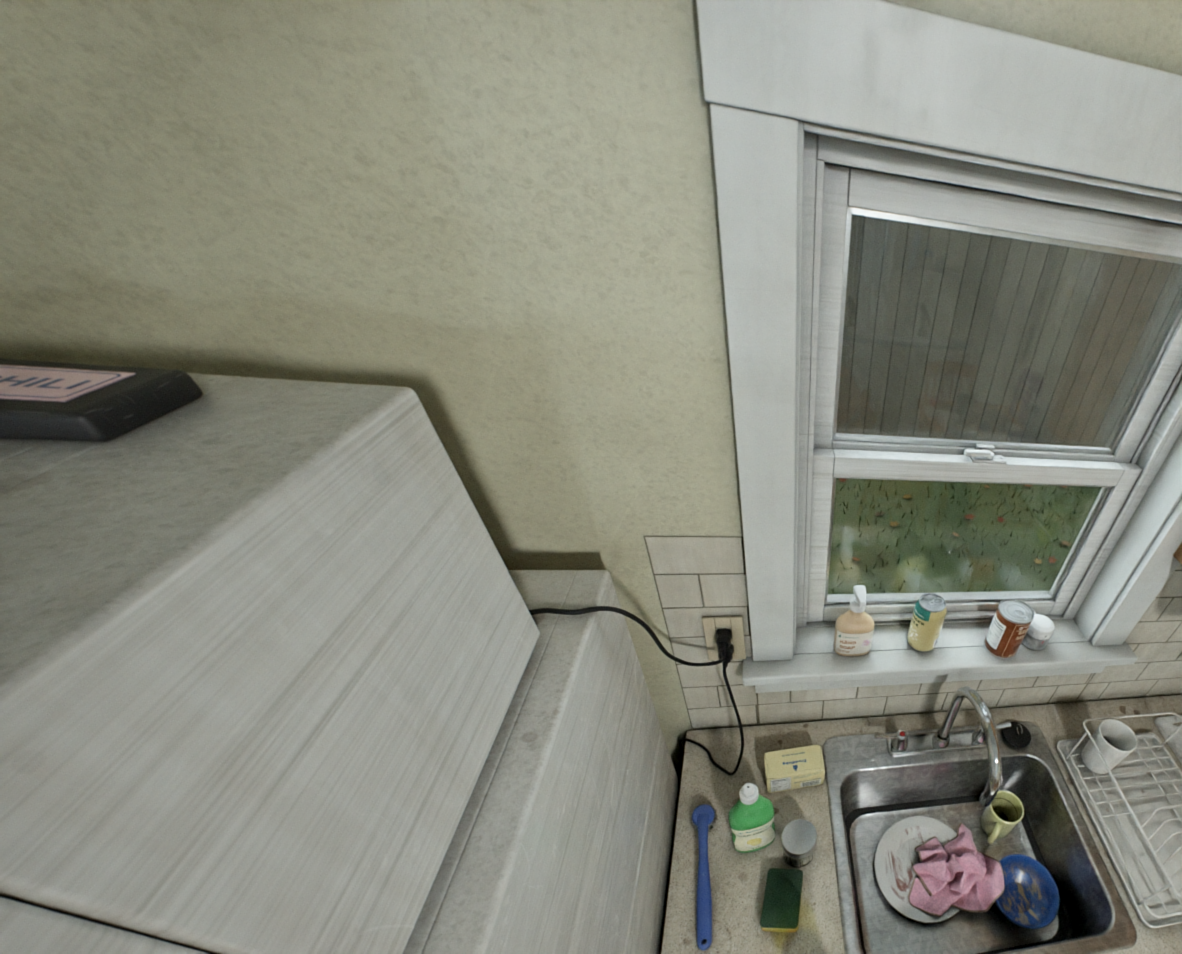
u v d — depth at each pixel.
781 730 1.123
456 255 0.477
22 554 0.197
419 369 0.537
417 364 0.534
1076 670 1.174
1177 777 1.167
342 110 0.403
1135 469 0.904
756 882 0.889
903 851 1.123
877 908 1.035
